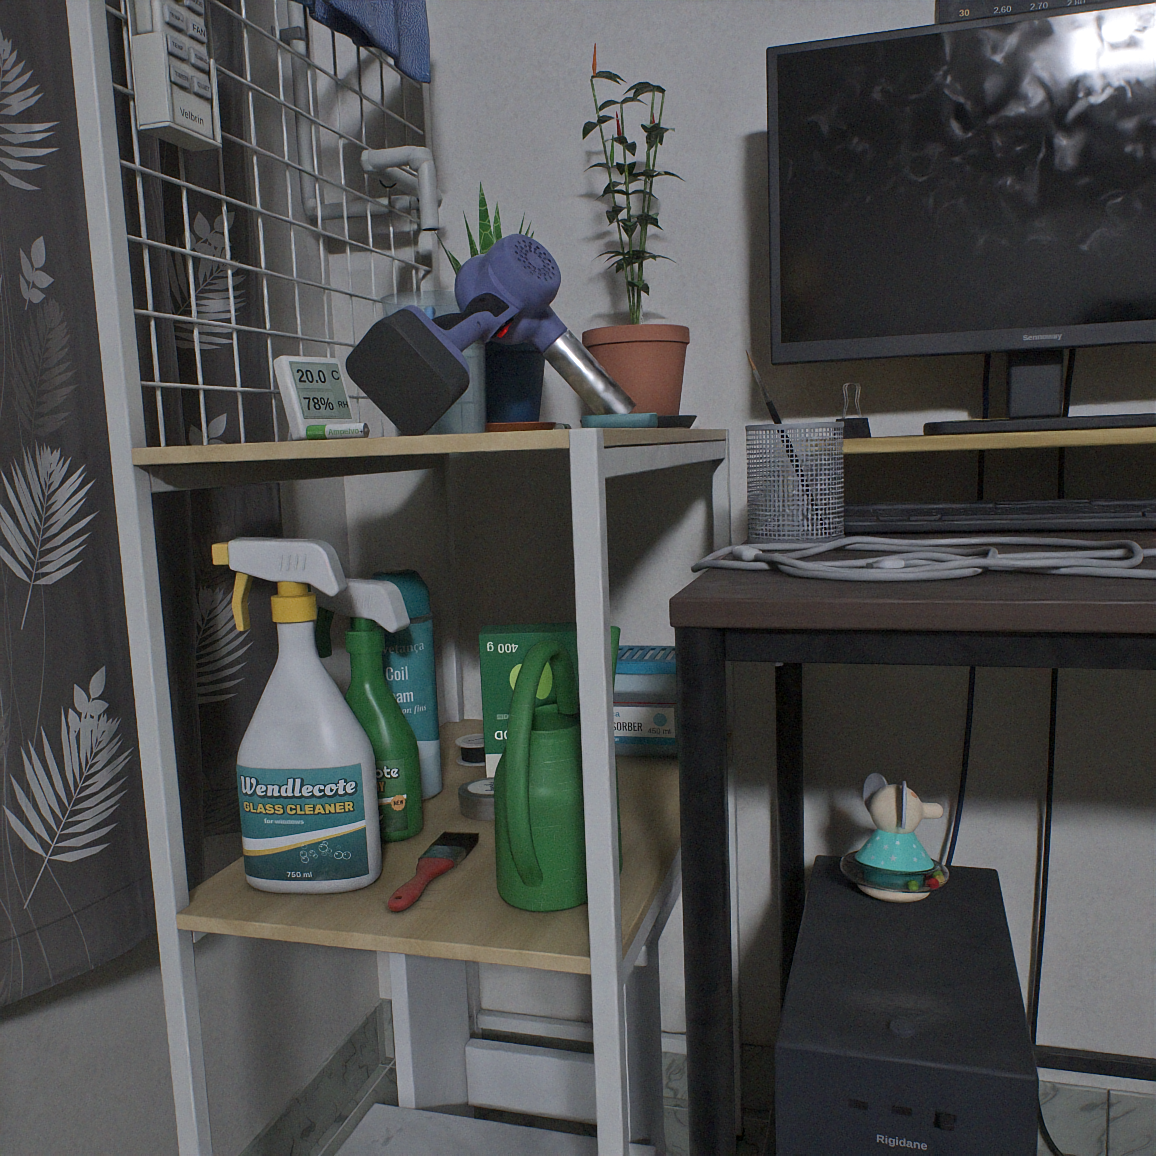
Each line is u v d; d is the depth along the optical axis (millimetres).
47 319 755
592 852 665
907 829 970
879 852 969
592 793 660
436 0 1225
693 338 1196
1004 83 950
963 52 955
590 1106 1095
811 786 1229
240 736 1036
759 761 1242
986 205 968
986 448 922
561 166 1211
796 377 1169
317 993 1282
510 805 708
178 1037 781
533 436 639
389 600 867
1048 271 961
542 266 931
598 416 886
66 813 766
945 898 989
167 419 839
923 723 1183
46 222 755
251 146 863
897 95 975
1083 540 756
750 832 1258
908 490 1152
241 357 997
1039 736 1149
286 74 1217
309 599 780
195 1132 790
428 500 1316
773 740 1234
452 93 1235
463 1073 1127
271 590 1048
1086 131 938
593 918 672
